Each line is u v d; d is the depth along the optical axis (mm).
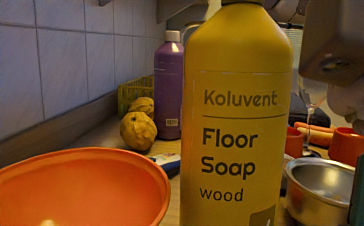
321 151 489
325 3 90
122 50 747
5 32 334
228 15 171
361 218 97
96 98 604
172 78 492
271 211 198
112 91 694
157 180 208
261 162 181
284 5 341
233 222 186
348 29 75
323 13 90
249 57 164
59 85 459
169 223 281
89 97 571
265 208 192
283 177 334
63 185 234
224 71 166
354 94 98
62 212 222
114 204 231
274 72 171
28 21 374
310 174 320
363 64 87
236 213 185
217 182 181
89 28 551
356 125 110
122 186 237
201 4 1239
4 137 343
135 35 852
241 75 165
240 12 170
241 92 168
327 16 86
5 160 332
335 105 111
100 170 246
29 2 373
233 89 167
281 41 172
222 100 170
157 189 204
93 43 573
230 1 175
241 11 170
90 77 570
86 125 541
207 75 170
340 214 235
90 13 551
